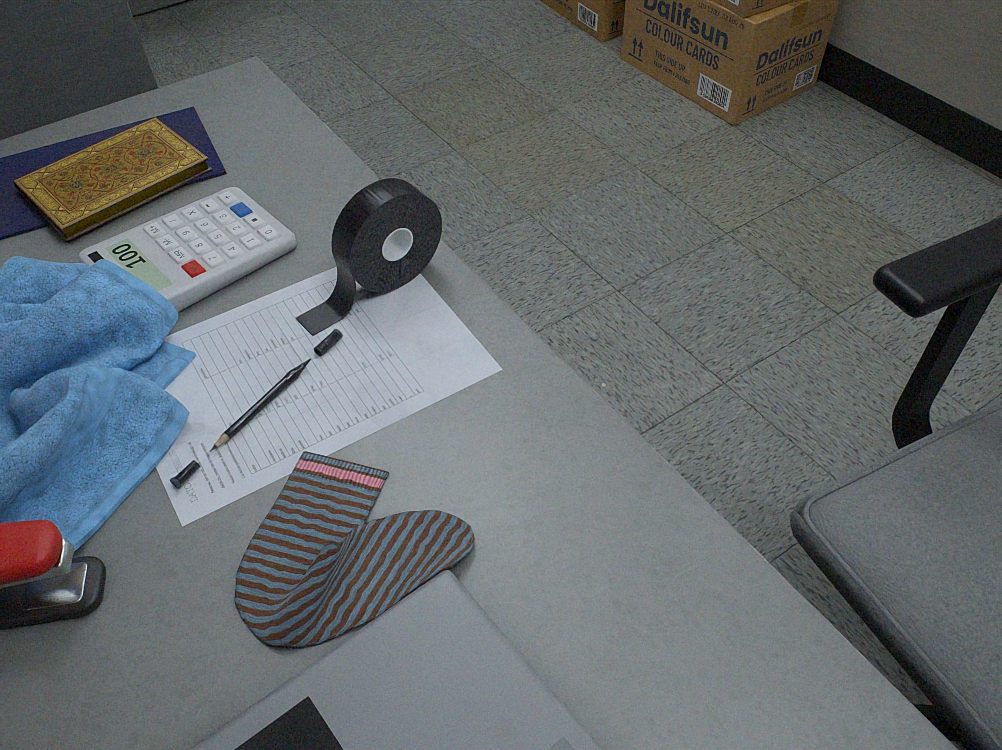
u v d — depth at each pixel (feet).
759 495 4.560
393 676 1.468
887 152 6.575
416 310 2.133
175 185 2.474
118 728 1.473
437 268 2.236
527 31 7.969
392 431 1.884
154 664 1.546
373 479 1.792
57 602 1.599
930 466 2.848
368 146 6.792
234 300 2.174
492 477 1.798
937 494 2.765
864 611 2.591
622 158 6.604
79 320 1.913
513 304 5.568
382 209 1.986
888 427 4.837
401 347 2.050
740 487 4.596
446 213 6.208
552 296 5.609
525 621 1.584
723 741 1.435
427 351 2.040
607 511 1.736
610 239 5.973
